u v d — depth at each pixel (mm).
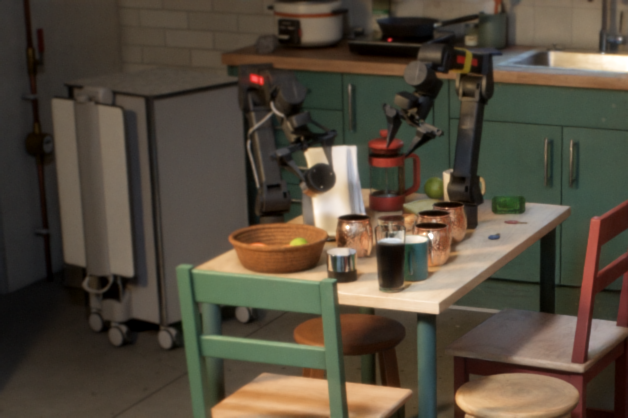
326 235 4038
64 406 5259
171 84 5722
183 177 5713
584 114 5864
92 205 5644
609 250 5985
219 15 6820
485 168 6037
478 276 4007
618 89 5759
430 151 6082
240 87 4264
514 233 4378
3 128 6296
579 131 5888
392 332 4529
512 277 6131
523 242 4307
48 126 6567
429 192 4703
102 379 5505
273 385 4102
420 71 4051
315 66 6077
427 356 3856
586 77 5780
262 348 3719
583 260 6027
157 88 5641
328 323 3635
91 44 6789
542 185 5990
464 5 6483
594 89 5826
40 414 5189
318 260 4043
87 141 5577
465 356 4390
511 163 6001
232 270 4008
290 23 6230
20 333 5961
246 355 3739
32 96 6365
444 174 4625
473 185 4373
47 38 6500
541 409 3972
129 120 5610
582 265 6034
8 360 5677
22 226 6475
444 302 3807
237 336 5957
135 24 6949
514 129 5959
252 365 5657
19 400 5306
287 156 3981
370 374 4954
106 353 5760
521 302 6221
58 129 5667
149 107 5534
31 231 6534
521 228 4430
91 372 5570
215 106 5778
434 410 3905
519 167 5996
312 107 6173
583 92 5841
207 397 3829
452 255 4162
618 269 4408
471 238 4324
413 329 6058
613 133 5852
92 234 5682
